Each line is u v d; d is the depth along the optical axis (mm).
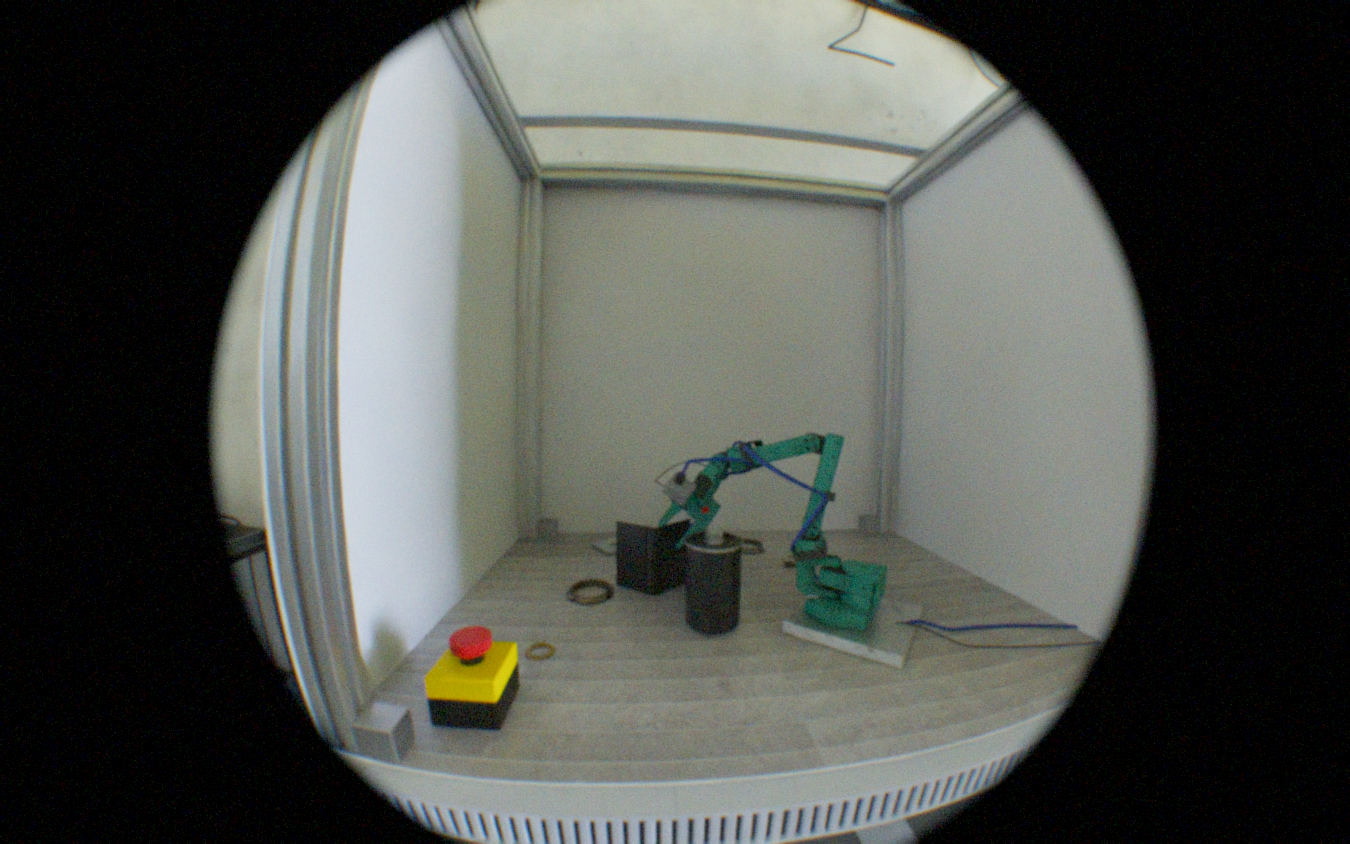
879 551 844
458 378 607
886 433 957
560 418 935
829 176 1008
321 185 258
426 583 506
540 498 939
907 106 1014
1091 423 487
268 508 266
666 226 929
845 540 919
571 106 946
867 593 521
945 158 741
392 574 432
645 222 924
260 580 941
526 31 921
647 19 945
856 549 859
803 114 993
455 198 562
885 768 309
